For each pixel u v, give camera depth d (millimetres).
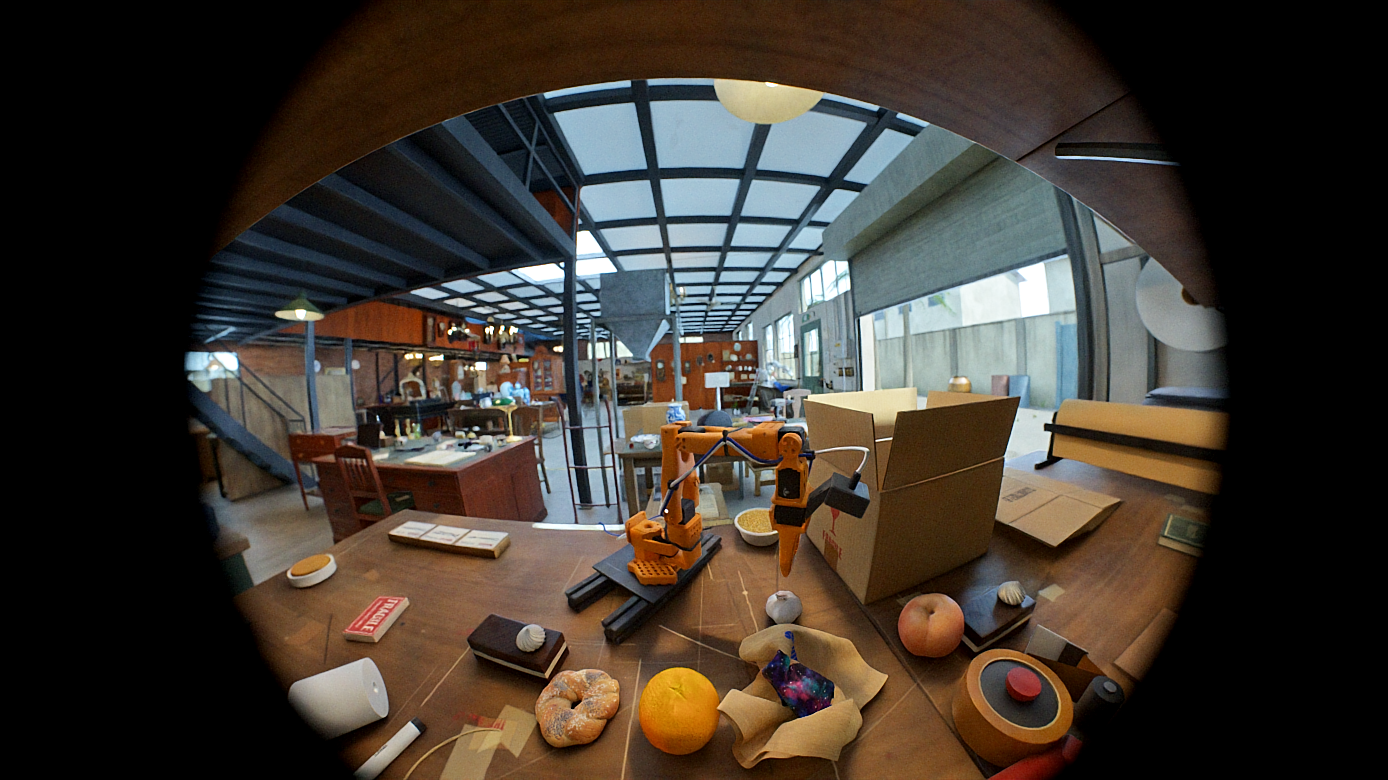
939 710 154
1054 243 1016
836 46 73
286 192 68
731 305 8859
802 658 231
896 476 313
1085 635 145
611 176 2374
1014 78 60
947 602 224
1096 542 263
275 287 1219
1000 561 327
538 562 453
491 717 162
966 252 1707
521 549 488
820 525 479
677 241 4179
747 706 173
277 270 1044
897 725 155
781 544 291
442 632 250
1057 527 309
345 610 215
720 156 2297
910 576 334
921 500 325
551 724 159
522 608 332
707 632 315
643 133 1818
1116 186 87
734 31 71
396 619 241
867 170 2359
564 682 207
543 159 3709
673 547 397
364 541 390
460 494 1310
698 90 1472
